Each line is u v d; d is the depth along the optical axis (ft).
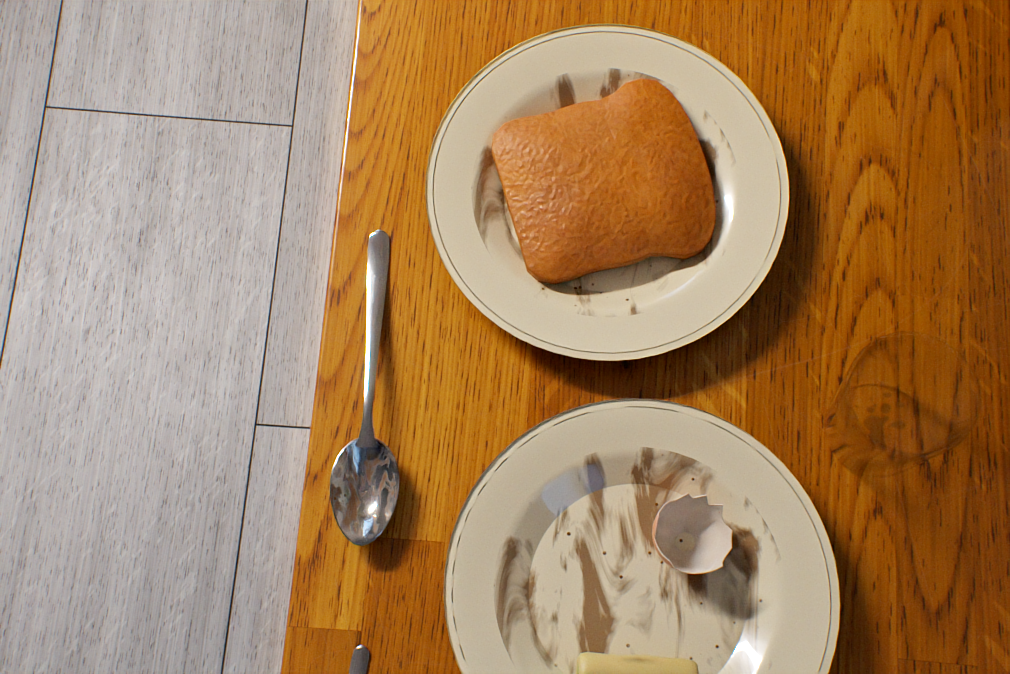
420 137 2.861
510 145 2.768
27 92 6.166
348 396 2.717
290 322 5.883
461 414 2.706
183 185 6.050
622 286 2.751
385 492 2.648
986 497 2.660
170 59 6.207
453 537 2.577
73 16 6.262
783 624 2.544
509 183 2.757
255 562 5.617
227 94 6.163
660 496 2.640
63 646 5.537
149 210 6.019
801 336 2.745
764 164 2.774
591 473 2.633
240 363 5.837
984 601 2.609
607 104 2.793
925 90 2.882
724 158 2.793
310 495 2.665
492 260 2.731
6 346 5.861
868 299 2.764
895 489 2.664
